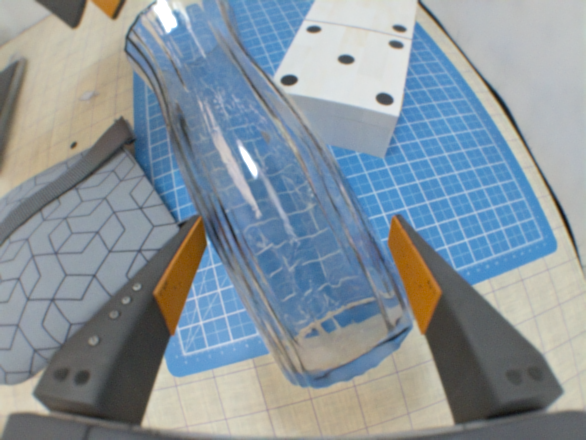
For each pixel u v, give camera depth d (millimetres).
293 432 255
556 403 240
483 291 270
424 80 325
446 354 81
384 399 256
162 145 324
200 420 261
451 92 319
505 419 57
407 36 258
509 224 280
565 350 250
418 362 261
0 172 349
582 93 197
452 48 341
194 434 58
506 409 56
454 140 304
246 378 267
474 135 304
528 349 64
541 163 290
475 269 273
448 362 79
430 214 287
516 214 282
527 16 213
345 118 260
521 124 301
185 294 110
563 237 275
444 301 84
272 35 356
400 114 314
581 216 257
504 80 299
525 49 243
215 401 264
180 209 303
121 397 64
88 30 412
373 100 239
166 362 272
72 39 412
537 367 58
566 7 168
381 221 288
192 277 118
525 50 244
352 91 243
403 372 260
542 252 271
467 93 318
